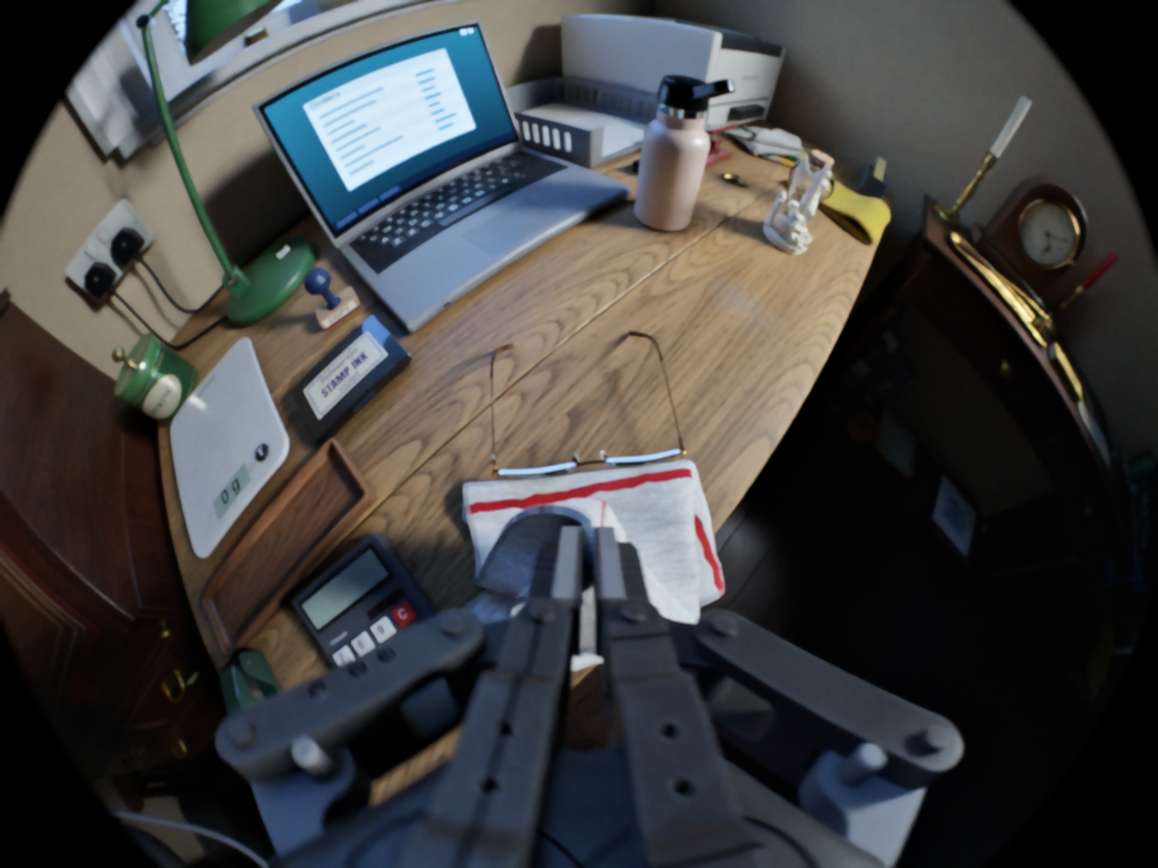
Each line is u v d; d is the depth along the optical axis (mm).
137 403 209
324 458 245
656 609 67
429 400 270
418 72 273
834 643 760
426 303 294
